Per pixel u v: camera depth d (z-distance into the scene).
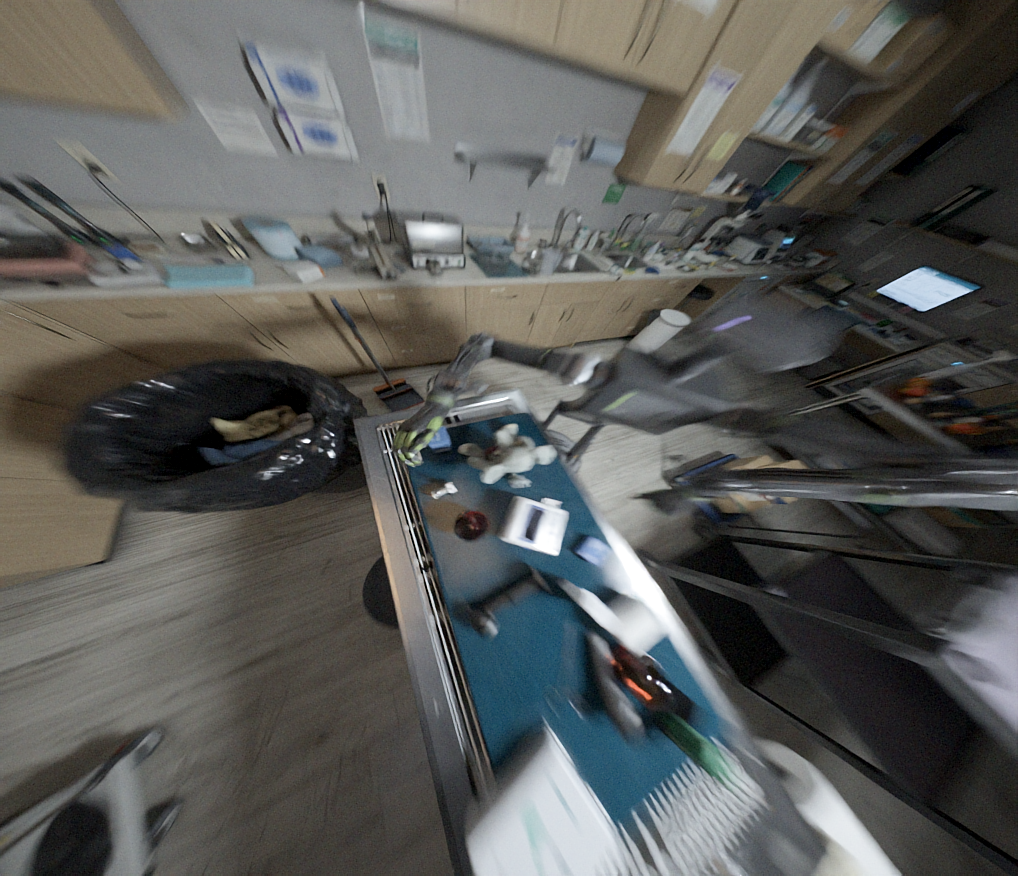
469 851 0.339
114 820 0.696
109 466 0.584
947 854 0.991
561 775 0.385
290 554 1.215
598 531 0.662
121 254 0.975
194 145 0.968
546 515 0.630
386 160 1.175
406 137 1.126
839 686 0.752
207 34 0.783
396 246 1.479
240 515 1.275
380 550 1.283
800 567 0.953
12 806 0.754
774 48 1.052
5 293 0.844
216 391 0.809
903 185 2.208
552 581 0.578
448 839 0.378
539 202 1.570
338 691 0.987
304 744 0.902
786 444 0.507
